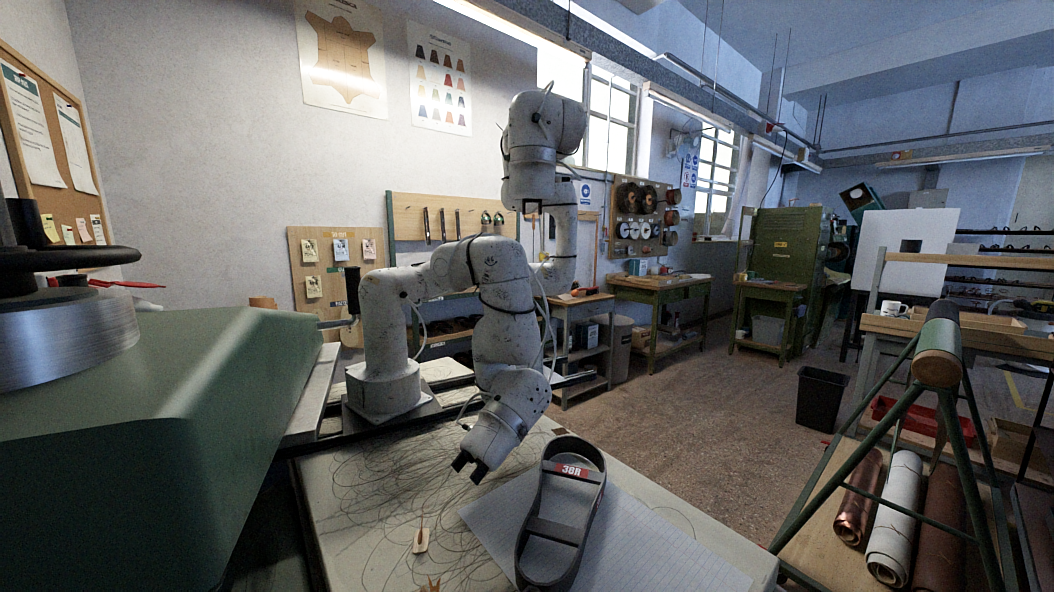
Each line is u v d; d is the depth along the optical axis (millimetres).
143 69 1414
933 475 1605
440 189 2291
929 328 1200
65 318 277
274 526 504
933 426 1940
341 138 1891
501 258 494
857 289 3505
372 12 1892
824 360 3723
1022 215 5344
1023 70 4954
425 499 493
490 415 505
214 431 298
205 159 1567
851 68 4524
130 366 298
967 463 890
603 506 483
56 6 1203
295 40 1706
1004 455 1758
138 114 1423
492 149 2494
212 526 290
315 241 1861
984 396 2927
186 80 1494
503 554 410
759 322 3634
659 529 447
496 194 2571
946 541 1234
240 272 1704
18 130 862
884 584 1188
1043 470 1671
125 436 239
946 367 896
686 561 403
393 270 674
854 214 5022
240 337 380
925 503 1465
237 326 391
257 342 418
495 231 2565
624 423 2458
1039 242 5255
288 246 1811
